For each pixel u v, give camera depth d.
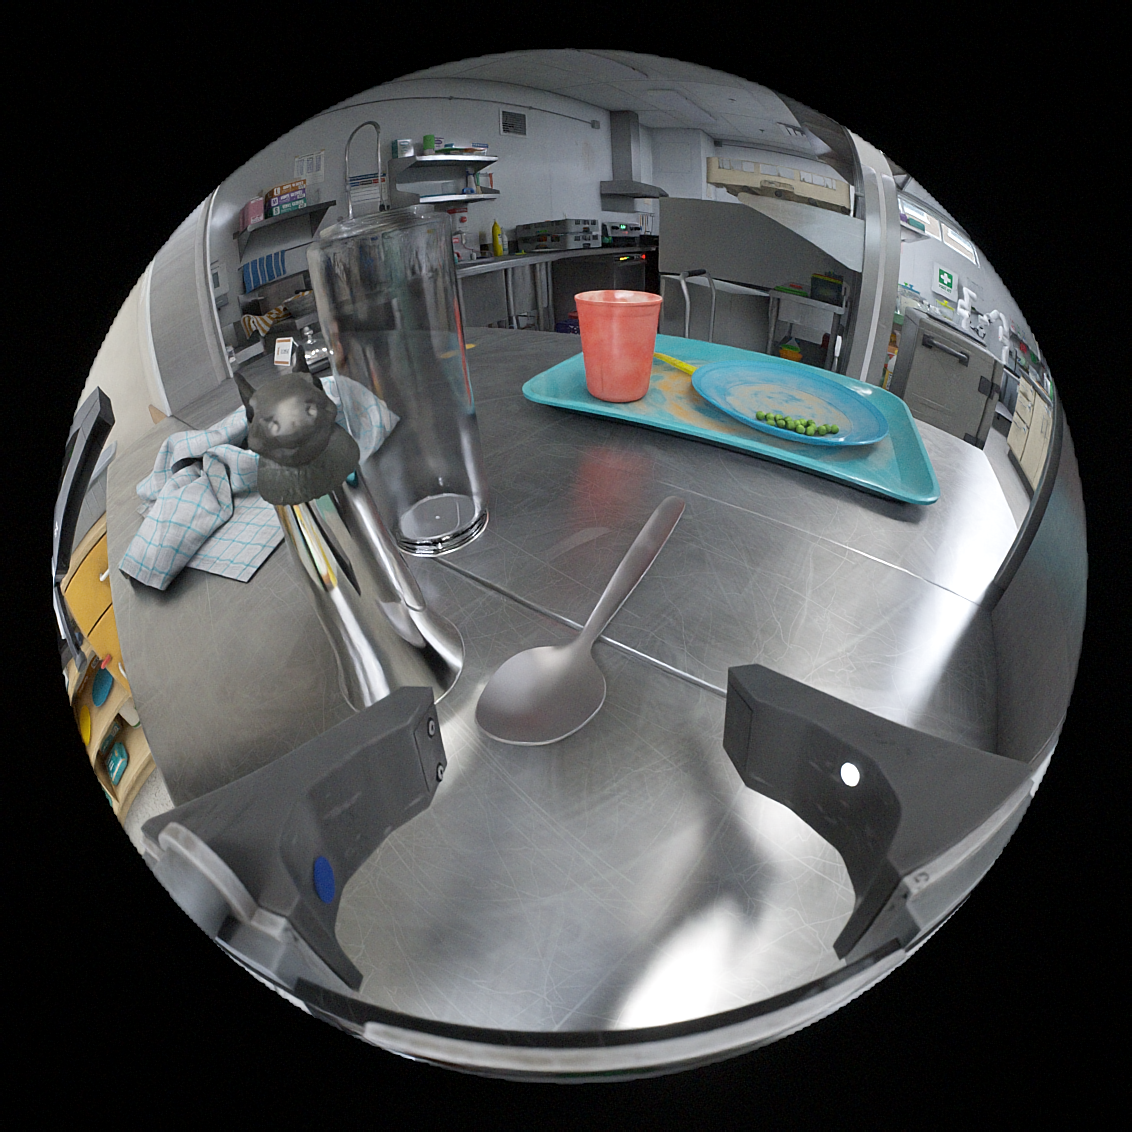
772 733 0.088
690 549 0.227
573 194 3.074
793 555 0.221
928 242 2.756
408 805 0.090
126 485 0.377
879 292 0.934
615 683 0.171
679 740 0.151
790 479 0.277
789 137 2.474
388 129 1.454
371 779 0.082
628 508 0.256
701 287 2.147
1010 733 0.111
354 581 0.126
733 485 0.272
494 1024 0.076
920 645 0.170
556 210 3.020
